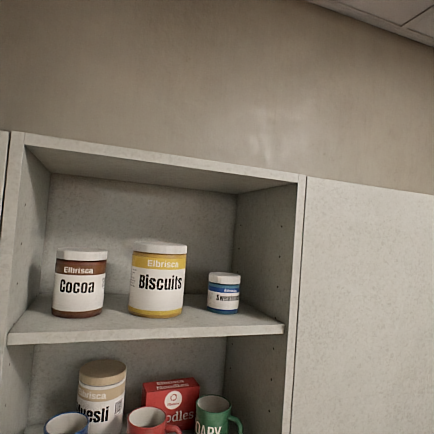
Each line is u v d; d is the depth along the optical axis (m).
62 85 0.809
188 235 0.882
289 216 0.669
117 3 0.855
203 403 0.757
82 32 0.825
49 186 0.769
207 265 0.900
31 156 0.548
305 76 1.052
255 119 0.989
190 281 0.883
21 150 0.486
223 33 0.956
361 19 1.124
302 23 1.049
